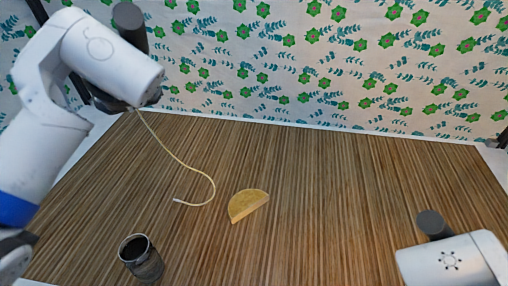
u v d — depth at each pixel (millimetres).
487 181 839
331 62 866
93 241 686
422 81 858
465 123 938
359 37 796
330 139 991
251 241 687
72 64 292
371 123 1007
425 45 780
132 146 960
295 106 1012
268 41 853
